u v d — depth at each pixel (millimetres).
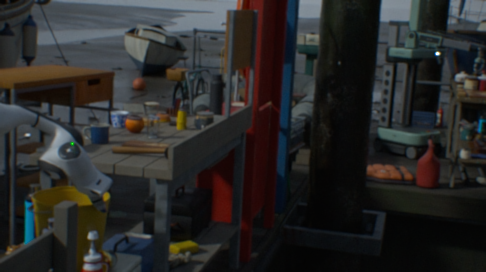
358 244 5249
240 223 4331
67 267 2015
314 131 5434
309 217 5547
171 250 3758
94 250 2566
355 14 5160
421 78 10364
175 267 3584
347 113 5282
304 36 9958
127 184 6159
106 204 2726
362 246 5245
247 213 4430
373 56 5292
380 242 5213
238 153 4232
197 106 6908
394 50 7787
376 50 5313
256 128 4346
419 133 7830
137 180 6303
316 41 9932
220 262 4457
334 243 5288
